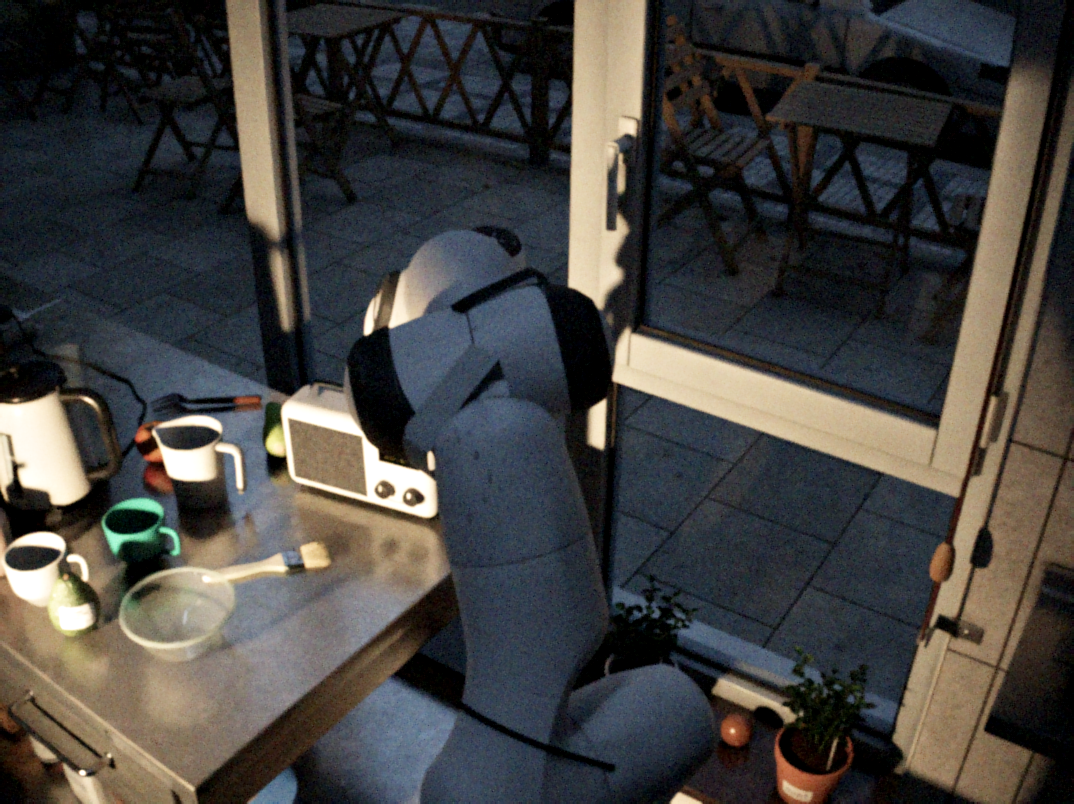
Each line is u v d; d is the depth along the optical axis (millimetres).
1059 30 1167
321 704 1369
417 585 1505
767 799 1764
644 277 1693
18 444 1535
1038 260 1317
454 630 2128
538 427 784
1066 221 983
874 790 1772
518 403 799
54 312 2233
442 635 2115
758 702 1926
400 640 1487
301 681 1341
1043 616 1105
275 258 2181
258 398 1909
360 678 1429
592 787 797
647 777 820
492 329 843
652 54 1519
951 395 1442
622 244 1657
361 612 1455
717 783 1796
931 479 1539
